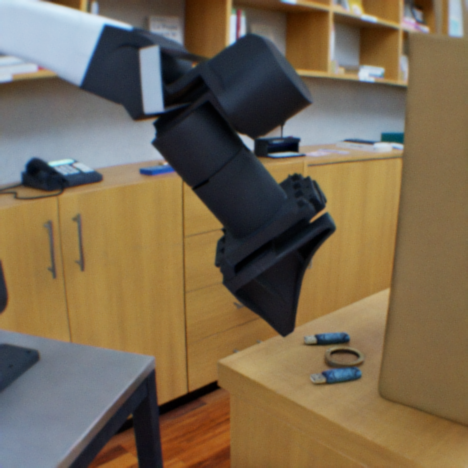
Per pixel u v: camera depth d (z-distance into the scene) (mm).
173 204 1785
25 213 1415
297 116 2633
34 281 1498
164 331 1917
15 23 392
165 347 1941
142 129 2040
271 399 538
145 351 1880
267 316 489
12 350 663
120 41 375
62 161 1711
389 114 3193
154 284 1826
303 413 511
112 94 393
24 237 1435
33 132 1717
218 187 420
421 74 404
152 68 367
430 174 429
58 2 1525
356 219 2572
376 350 616
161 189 1732
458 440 458
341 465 493
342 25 2662
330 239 2469
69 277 1581
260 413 556
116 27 371
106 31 374
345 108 2879
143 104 385
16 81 1551
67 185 1576
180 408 2151
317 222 435
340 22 2604
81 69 389
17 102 1633
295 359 592
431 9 2995
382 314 711
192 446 1928
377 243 2766
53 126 1766
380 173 2611
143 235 1736
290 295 478
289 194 449
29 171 1613
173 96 397
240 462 604
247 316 2208
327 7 2185
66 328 1622
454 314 453
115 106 1920
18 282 1460
